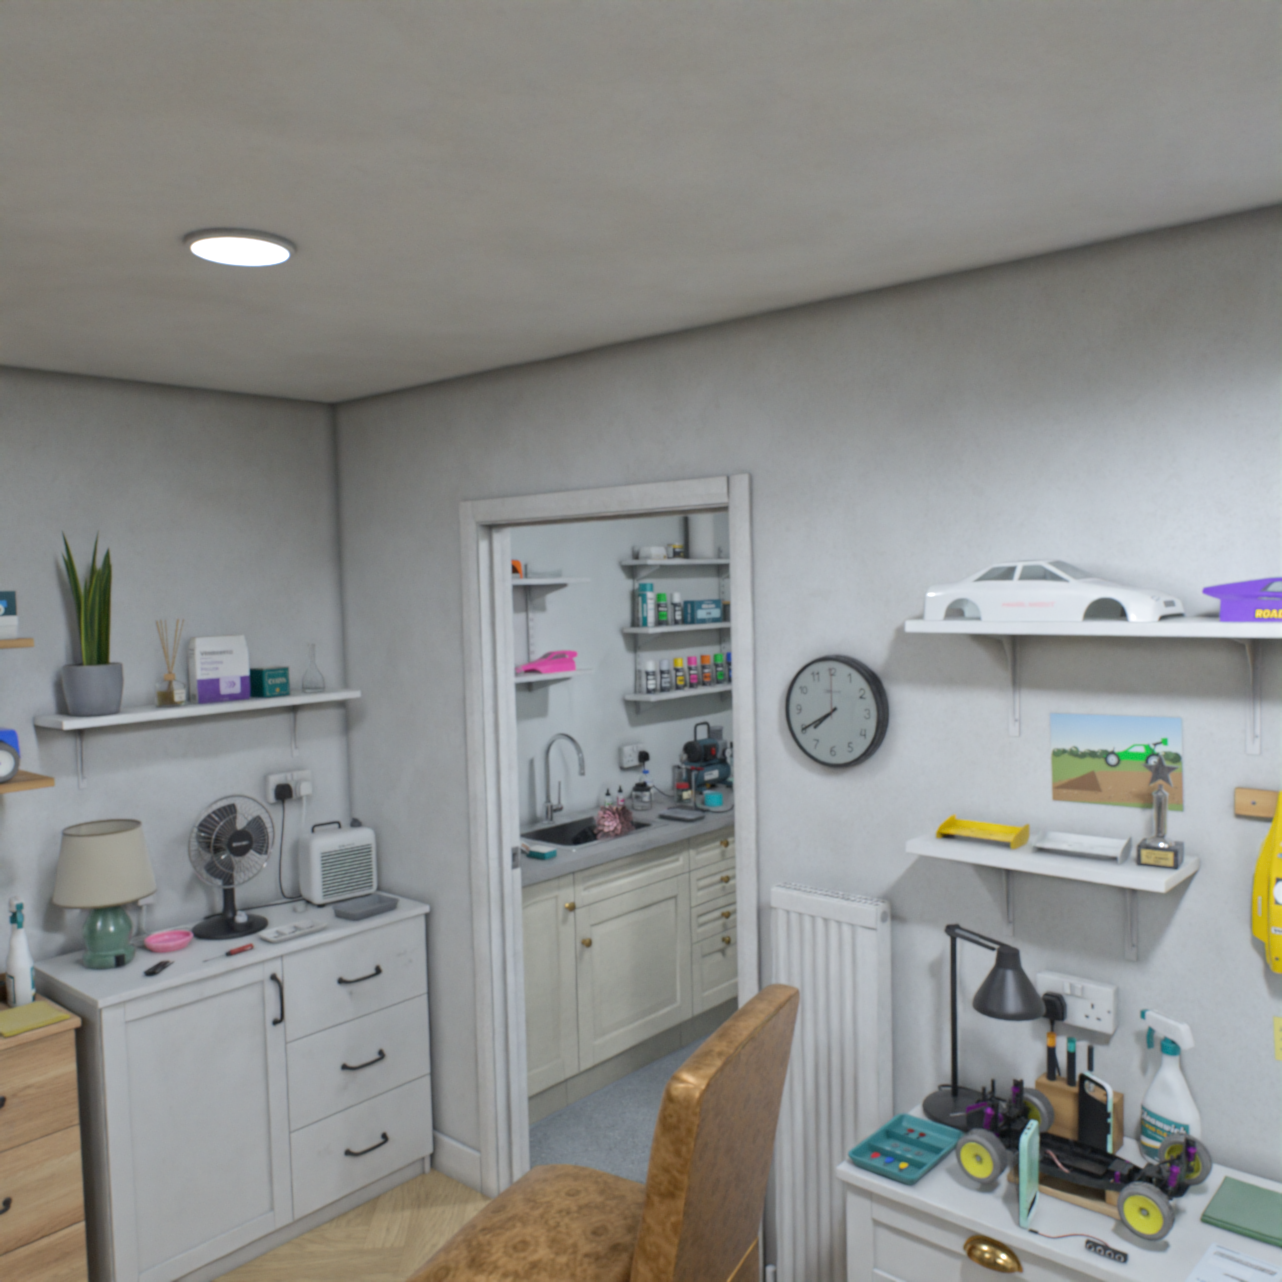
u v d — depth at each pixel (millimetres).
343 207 1787
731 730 5385
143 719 3062
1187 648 2019
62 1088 2724
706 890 4428
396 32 1225
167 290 2257
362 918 3348
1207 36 1279
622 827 4236
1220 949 2013
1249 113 1500
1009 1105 1994
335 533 3729
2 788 2672
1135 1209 1769
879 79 1370
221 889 3453
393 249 2017
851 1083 2441
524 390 3109
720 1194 2162
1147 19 1236
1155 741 2063
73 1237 2751
